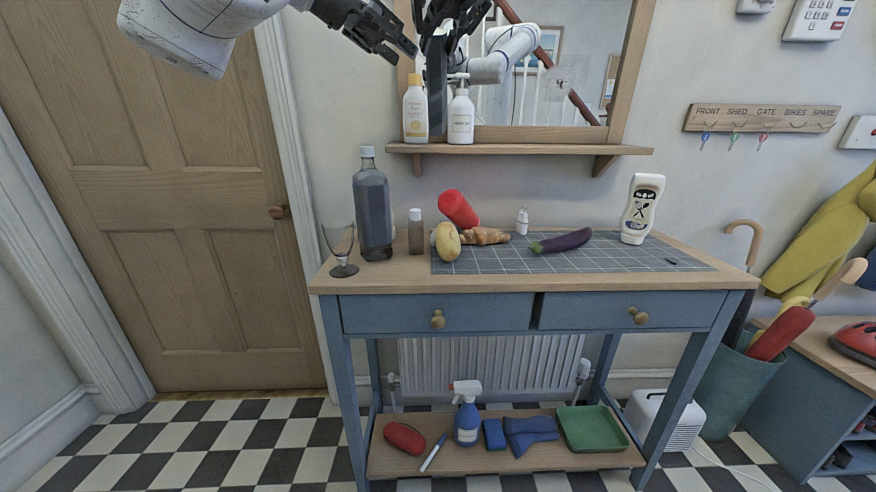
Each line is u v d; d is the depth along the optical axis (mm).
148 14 311
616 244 815
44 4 759
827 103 854
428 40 485
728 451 1104
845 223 913
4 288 948
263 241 1049
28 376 1003
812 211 994
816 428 959
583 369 1117
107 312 1106
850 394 880
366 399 1241
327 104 799
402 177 888
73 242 1002
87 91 841
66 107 855
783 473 1036
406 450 927
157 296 1121
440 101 572
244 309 1161
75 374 1135
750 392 1004
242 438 1127
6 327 952
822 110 846
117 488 970
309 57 754
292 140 815
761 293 1126
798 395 1005
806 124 861
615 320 676
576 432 1005
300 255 978
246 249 1059
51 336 1064
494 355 1052
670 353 1233
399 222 946
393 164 871
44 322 1040
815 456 962
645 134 868
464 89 719
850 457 975
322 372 1300
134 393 1216
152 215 984
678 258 734
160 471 1020
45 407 1047
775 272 1045
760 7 730
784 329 889
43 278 957
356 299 622
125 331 1167
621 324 682
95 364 1106
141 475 1006
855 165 934
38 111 847
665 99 831
